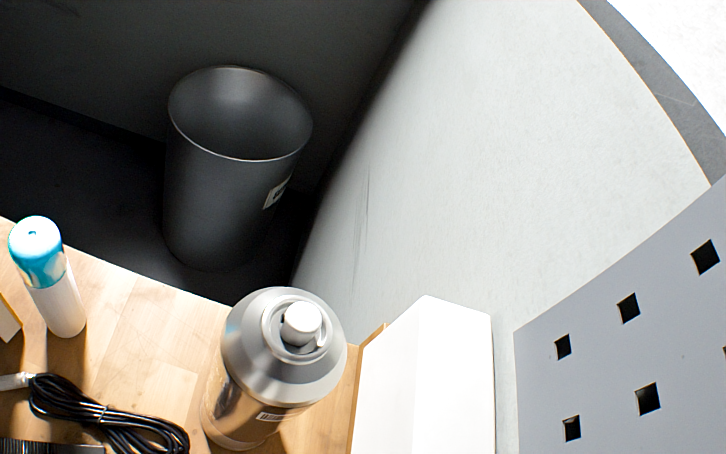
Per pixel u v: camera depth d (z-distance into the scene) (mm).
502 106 351
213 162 953
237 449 308
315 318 178
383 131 786
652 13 194
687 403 106
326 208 1128
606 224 194
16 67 1196
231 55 1185
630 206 182
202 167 972
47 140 1328
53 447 228
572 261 210
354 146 1055
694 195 146
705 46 152
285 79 1243
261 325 178
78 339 303
